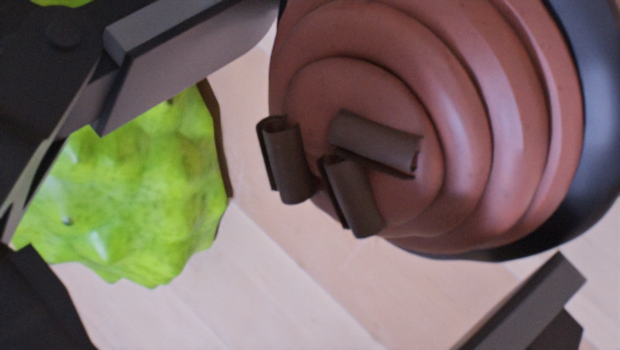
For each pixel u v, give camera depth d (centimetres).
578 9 15.0
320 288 25.8
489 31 14.8
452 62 14.8
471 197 15.2
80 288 33.2
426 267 23.3
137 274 27.1
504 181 15.2
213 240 27.7
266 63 25.0
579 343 16.2
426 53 14.8
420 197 15.2
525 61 14.8
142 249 26.3
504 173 15.1
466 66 14.9
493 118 14.9
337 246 25.0
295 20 16.7
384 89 15.0
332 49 15.7
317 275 25.8
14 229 16.5
